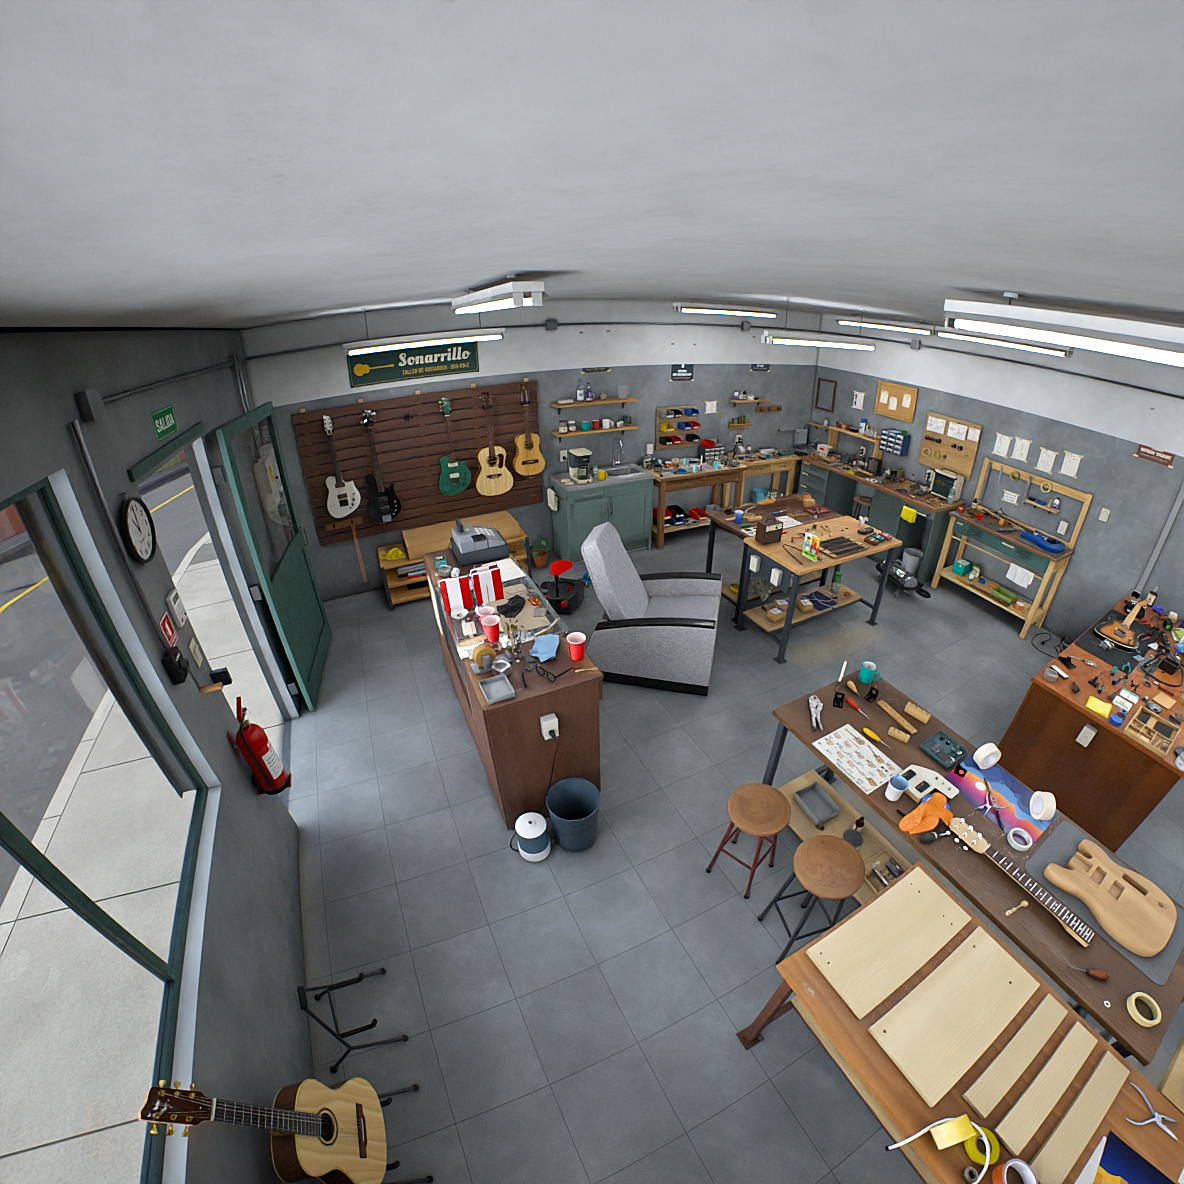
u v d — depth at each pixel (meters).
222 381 2.939
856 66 0.231
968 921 1.353
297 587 3.636
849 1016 1.172
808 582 4.876
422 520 4.994
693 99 0.306
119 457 1.473
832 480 6.010
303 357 3.858
